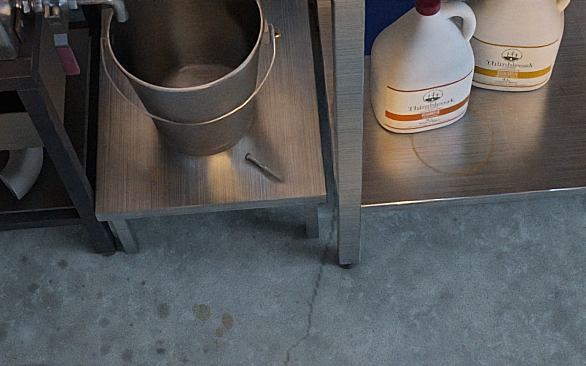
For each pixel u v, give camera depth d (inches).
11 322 75.06
